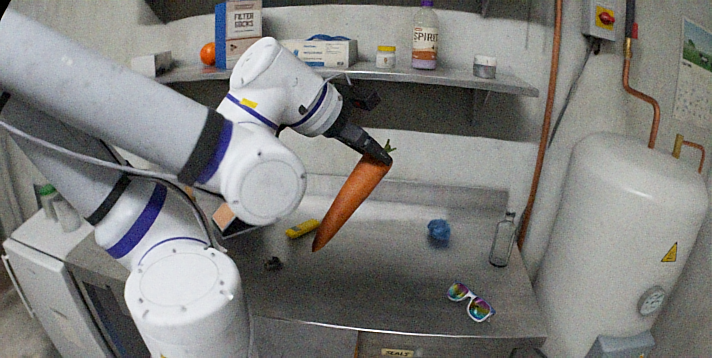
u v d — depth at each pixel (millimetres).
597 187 782
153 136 337
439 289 864
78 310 928
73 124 290
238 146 403
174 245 472
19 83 219
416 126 1151
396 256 983
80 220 1093
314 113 571
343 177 1241
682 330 1079
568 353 917
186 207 563
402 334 736
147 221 470
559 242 953
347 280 887
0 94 267
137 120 320
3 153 1451
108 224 441
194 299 374
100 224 442
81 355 1102
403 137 1172
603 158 783
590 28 862
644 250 700
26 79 222
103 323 961
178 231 508
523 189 1199
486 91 928
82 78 267
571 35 947
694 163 1039
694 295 1052
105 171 428
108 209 435
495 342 724
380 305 811
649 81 952
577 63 984
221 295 386
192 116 365
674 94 946
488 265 951
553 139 1108
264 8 1027
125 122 313
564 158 1130
